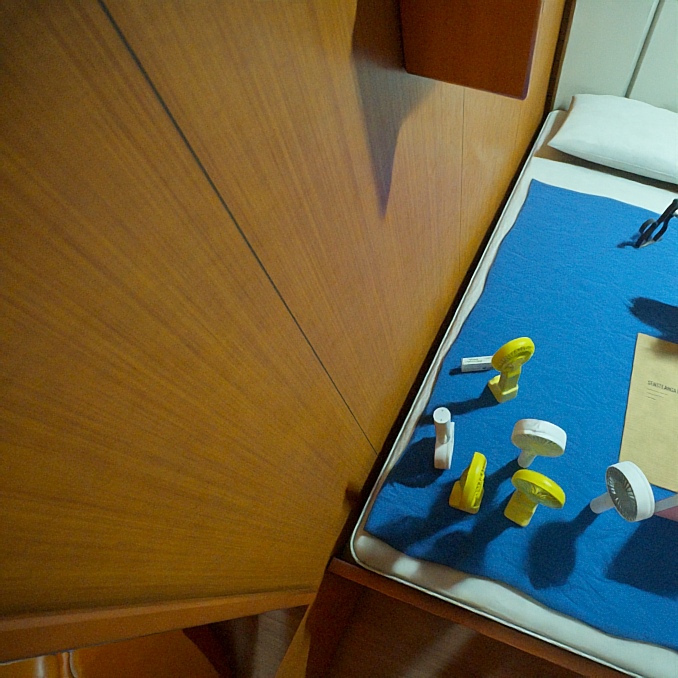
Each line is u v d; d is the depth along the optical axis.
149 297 0.266
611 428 0.915
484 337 1.026
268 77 0.303
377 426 0.853
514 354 0.756
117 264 0.240
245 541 0.482
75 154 0.204
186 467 0.349
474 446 0.873
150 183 0.244
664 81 1.483
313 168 0.386
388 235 0.601
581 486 0.841
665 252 1.234
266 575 0.566
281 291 0.398
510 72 0.451
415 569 0.749
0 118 0.174
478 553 0.762
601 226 1.280
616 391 0.966
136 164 0.233
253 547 0.506
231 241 0.318
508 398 0.926
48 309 0.214
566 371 0.987
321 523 0.712
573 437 0.898
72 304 0.224
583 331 1.055
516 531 0.787
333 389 0.585
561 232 1.253
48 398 0.227
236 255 0.328
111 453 0.276
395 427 1.003
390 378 0.835
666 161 1.331
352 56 0.389
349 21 0.370
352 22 0.374
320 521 0.704
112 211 0.229
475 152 0.915
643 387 0.972
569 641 0.711
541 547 0.775
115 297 0.245
